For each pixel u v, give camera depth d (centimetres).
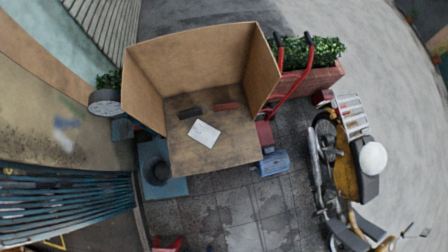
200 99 108.3
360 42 219.2
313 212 150.5
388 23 253.9
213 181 162.5
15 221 26.7
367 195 83.0
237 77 103.6
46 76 59.6
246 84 100.7
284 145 171.4
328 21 228.9
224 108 102.3
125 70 56.0
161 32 216.1
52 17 57.0
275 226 148.4
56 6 57.9
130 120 114.0
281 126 177.0
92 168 93.9
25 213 34.5
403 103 186.9
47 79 60.6
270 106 163.8
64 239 133.3
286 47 114.0
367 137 91.0
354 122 105.3
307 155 167.9
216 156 98.6
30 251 99.5
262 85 72.8
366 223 96.2
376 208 144.6
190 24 219.0
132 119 114.9
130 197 147.0
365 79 196.7
